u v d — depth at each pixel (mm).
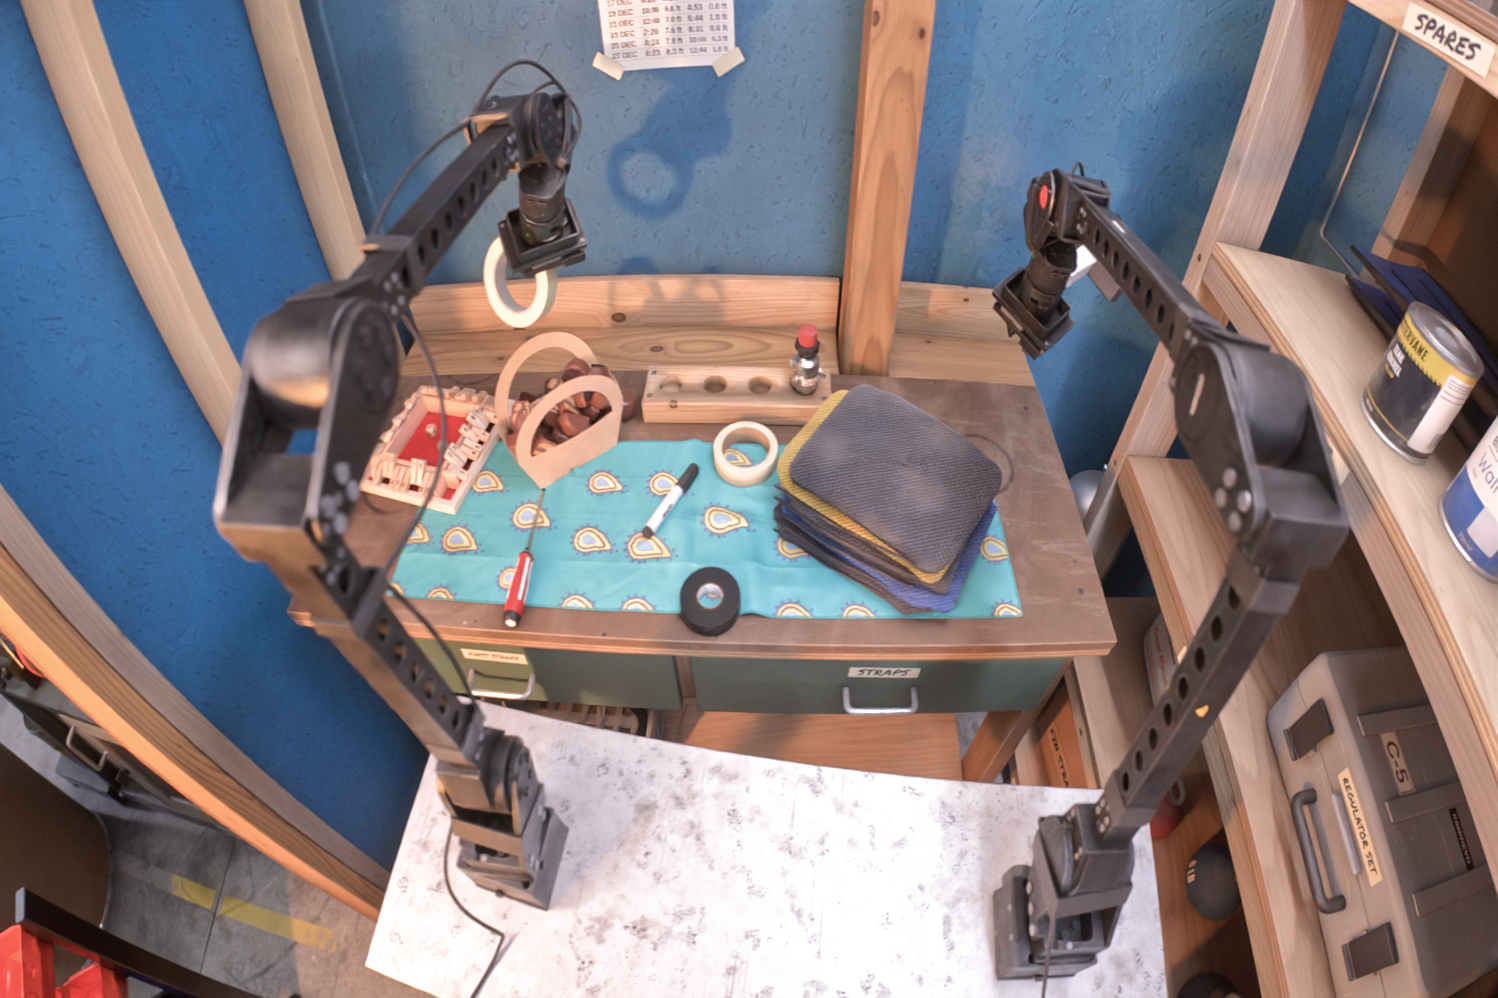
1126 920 649
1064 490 1023
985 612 885
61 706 948
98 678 507
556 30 893
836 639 860
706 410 1072
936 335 1257
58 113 437
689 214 1119
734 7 881
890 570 860
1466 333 601
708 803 742
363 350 332
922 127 1003
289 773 959
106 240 550
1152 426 1004
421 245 429
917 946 648
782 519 950
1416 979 419
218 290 776
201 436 765
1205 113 926
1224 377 350
